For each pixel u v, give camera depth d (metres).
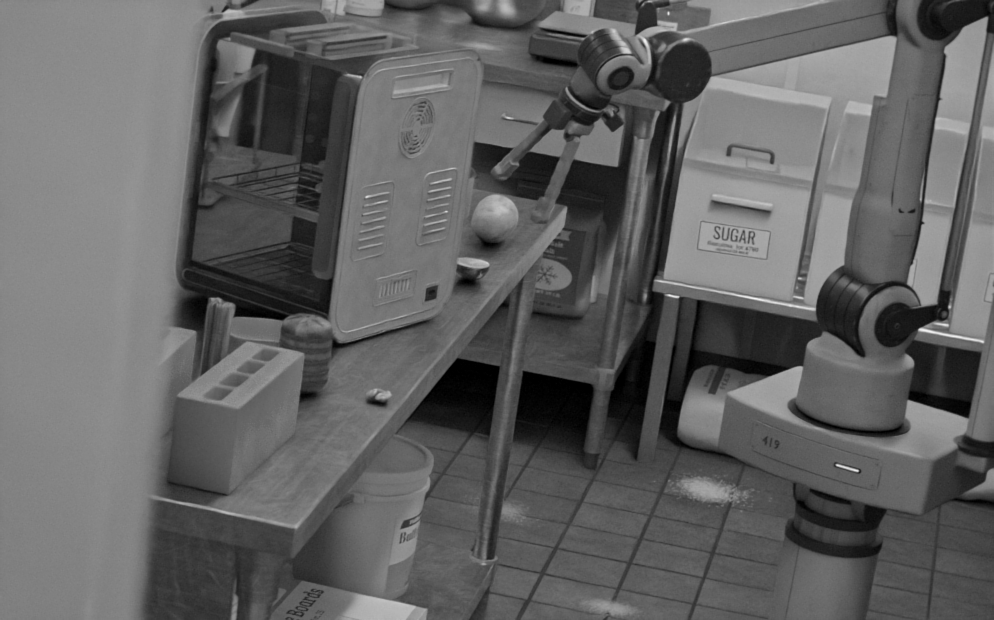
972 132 4.007
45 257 0.590
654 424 6.028
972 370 6.434
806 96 6.245
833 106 6.341
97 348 0.593
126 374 0.599
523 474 5.855
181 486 2.919
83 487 0.603
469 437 6.062
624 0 6.343
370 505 4.317
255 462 2.997
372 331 3.583
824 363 4.097
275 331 3.445
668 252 5.940
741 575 5.429
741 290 5.932
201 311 3.590
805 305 5.910
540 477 5.852
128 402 0.605
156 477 2.935
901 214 4.036
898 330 4.074
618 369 5.945
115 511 0.611
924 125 4.009
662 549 5.515
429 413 6.183
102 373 0.595
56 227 0.588
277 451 3.079
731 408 4.203
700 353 6.553
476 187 6.022
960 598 5.470
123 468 0.611
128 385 0.602
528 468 5.900
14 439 0.603
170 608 3.001
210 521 2.870
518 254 4.140
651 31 3.809
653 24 3.851
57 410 0.599
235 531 2.867
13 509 0.608
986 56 3.972
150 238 0.598
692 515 5.748
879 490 4.056
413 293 3.648
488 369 6.592
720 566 5.464
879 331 4.063
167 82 0.588
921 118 4.002
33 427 0.602
